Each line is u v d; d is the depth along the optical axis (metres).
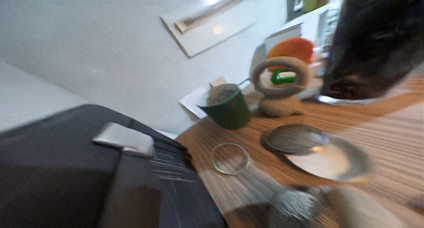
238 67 1.083
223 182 0.127
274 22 1.088
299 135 0.115
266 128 0.163
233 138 0.175
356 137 0.107
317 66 0.236
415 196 0.070
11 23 0.387
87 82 0.553
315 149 0.097
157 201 0.065
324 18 0.983
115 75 0.601
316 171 0.099
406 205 0.068
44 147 0.051
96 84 0.574
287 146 0.112
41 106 0.342
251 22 0.915
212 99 0.204
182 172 0.119
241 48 1.001
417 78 0.127
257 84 0.150
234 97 0.130
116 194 0.052
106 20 0.501
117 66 0.589
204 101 0.192
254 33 1.009
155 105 0.793
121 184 0.058
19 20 0.392
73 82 0.527
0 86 0.309
